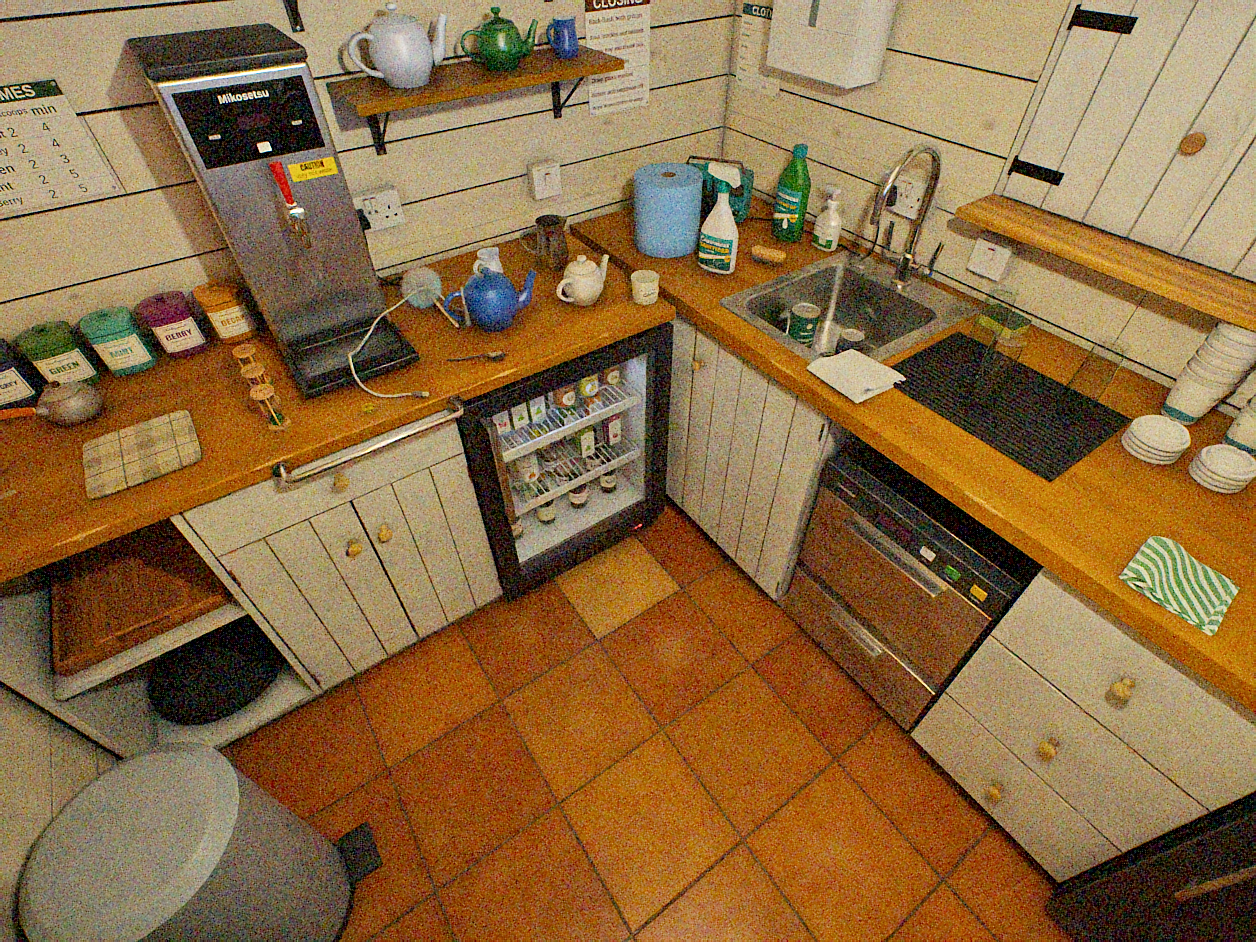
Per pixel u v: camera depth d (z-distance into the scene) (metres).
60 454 1.194
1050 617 1.097
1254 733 0.894
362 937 1.382
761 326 1.489
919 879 1.452
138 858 0.944
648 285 1.532
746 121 1.970
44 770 1.178
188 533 1.187
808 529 1.630
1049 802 1.282
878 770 1.625
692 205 1.669
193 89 1.032
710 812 1.557
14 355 1.274
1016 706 1.248
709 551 2.137
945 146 1.496
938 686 1.508
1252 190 1.085
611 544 2.106
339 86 1.344
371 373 1.336
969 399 1.285
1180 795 1.031
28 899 0.915
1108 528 1.044
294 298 1.317
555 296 1.605
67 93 1.154
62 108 1.160
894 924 1.392
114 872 0.931
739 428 1.652
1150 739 1.034
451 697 1.774
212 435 1.229
